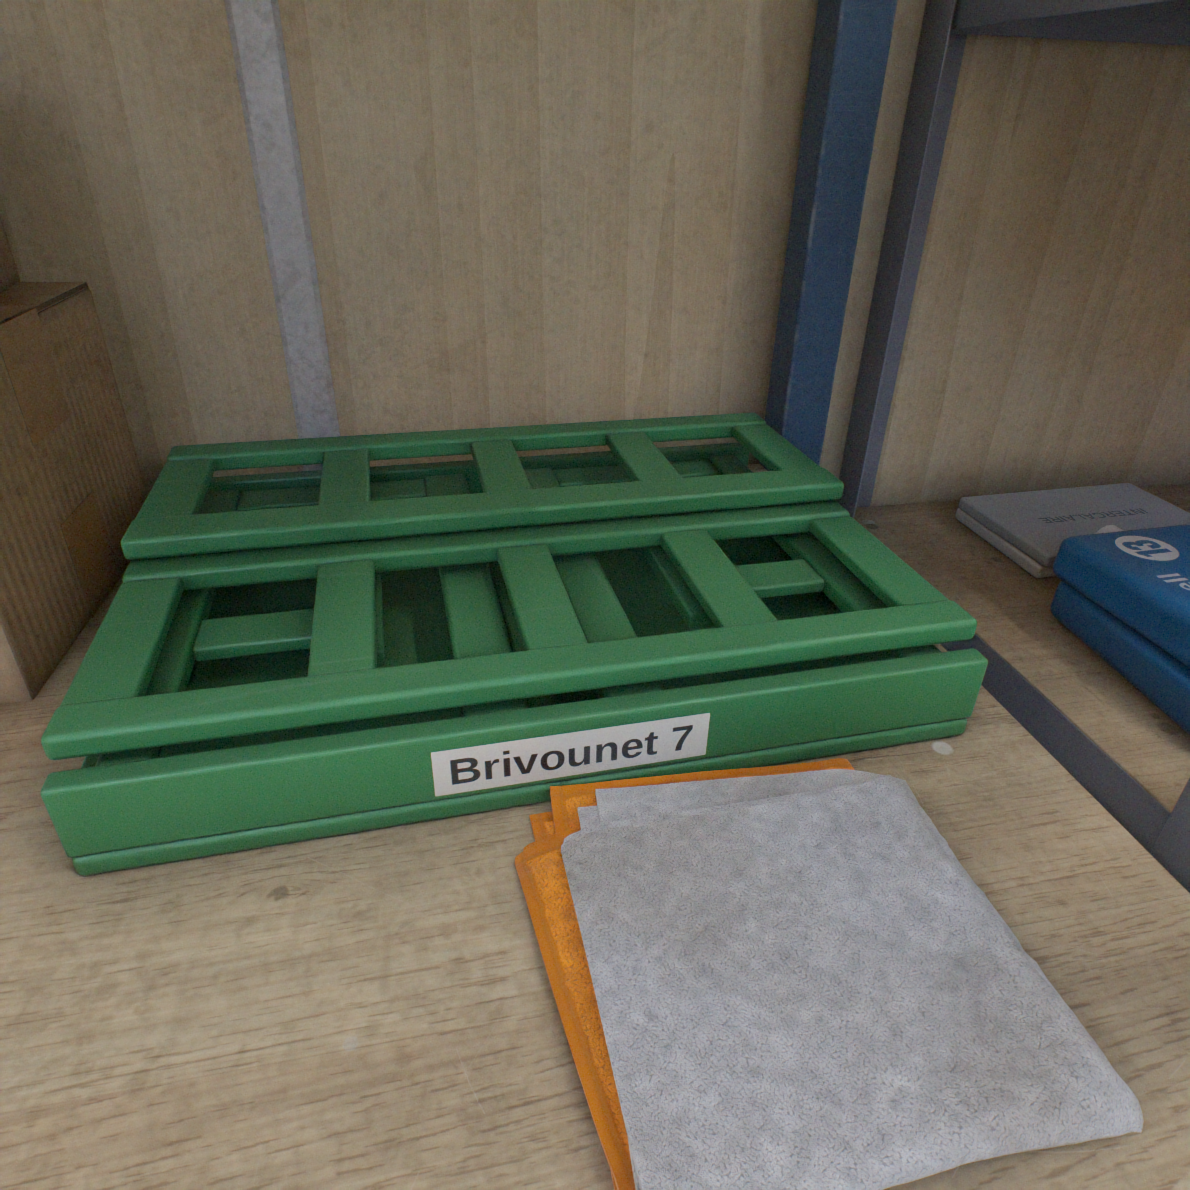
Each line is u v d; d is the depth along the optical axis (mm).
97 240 562
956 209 677
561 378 678
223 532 421
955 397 765
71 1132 245
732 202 637
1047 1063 248
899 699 386
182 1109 251
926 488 810
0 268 474
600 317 660
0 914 309
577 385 684
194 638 398
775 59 594
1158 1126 254
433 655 440
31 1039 268
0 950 296
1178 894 331
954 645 634
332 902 317
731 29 579
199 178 557
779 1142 232
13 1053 264
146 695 355
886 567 439
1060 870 340
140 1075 259
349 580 413
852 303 698
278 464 525
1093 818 366
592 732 349
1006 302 728
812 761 393
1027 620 624
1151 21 628
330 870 330
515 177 597
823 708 376
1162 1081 266
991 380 764
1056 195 688
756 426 589
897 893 307
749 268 665
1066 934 313
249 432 647
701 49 581
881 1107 239
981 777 387
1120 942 311
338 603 394
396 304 623
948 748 404
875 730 392
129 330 594
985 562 704
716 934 290
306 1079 260
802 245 614
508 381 670
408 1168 239
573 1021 272
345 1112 251
